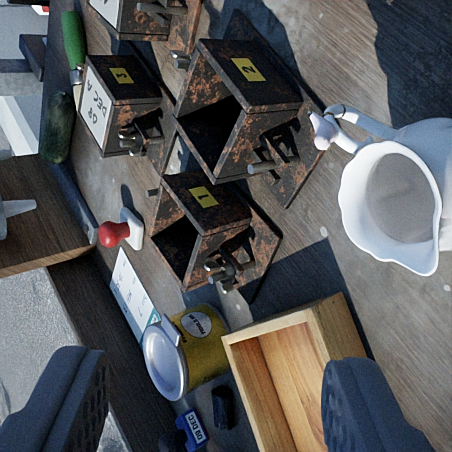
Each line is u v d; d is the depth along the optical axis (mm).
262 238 495
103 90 567
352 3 371
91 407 85
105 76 570
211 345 565
